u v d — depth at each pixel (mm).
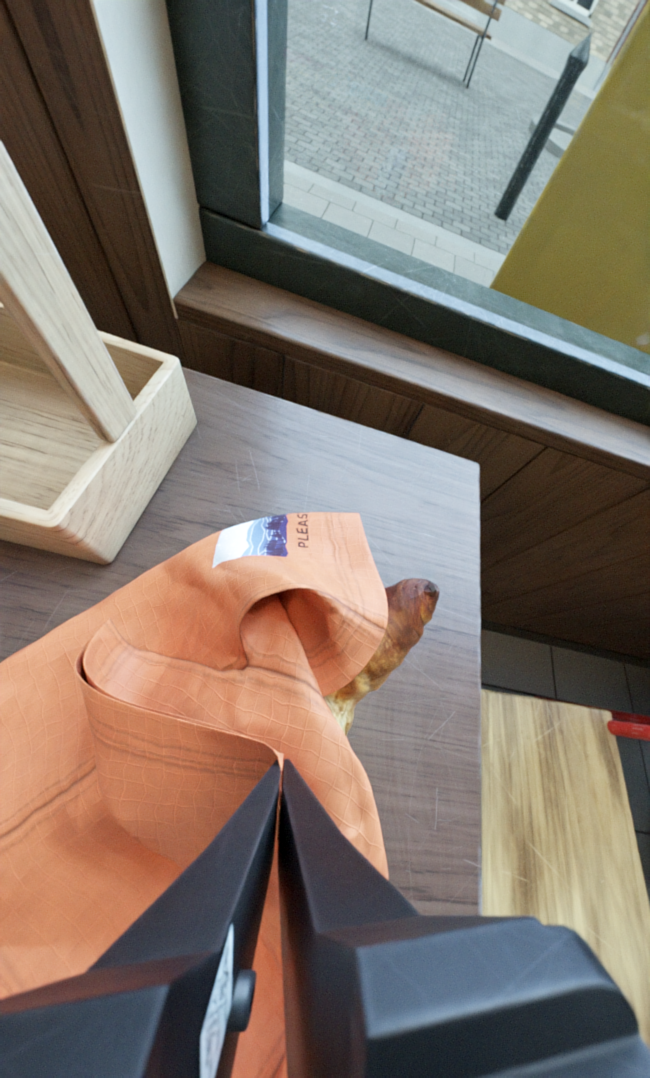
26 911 120
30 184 211
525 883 397
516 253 627
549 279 651
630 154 496
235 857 59
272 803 76
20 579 169
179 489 212
